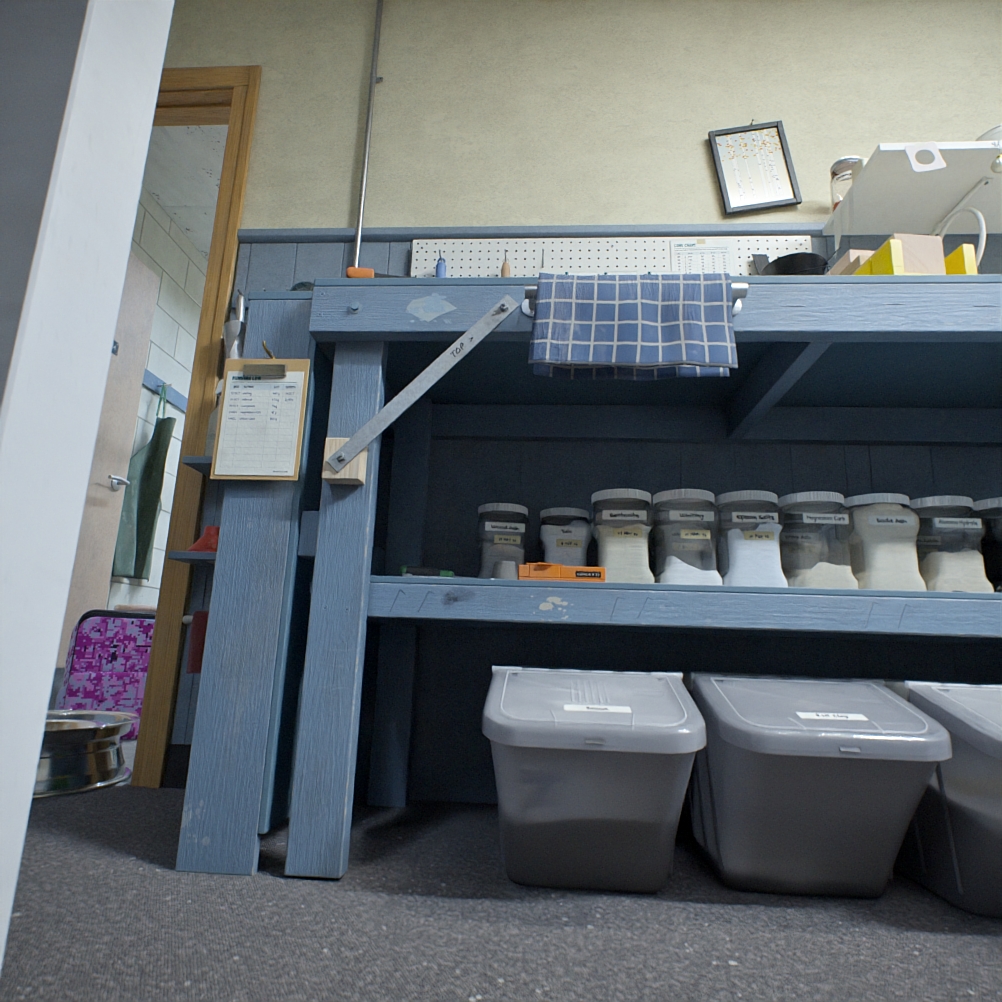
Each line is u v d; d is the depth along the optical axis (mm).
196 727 1040
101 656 2225
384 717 1483
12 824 223
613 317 1019
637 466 1659
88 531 2606
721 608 1060
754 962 762
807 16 1939
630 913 894
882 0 1934
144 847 1103
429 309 1128
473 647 1585
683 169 1851
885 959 782
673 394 1576
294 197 1914
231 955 735
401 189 1896
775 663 1532
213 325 1810
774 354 1289
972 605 1036
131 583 3082
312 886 953
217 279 1842
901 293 1079
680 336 998
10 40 253
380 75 1992
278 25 2060
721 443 1658
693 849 1202
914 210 1638
